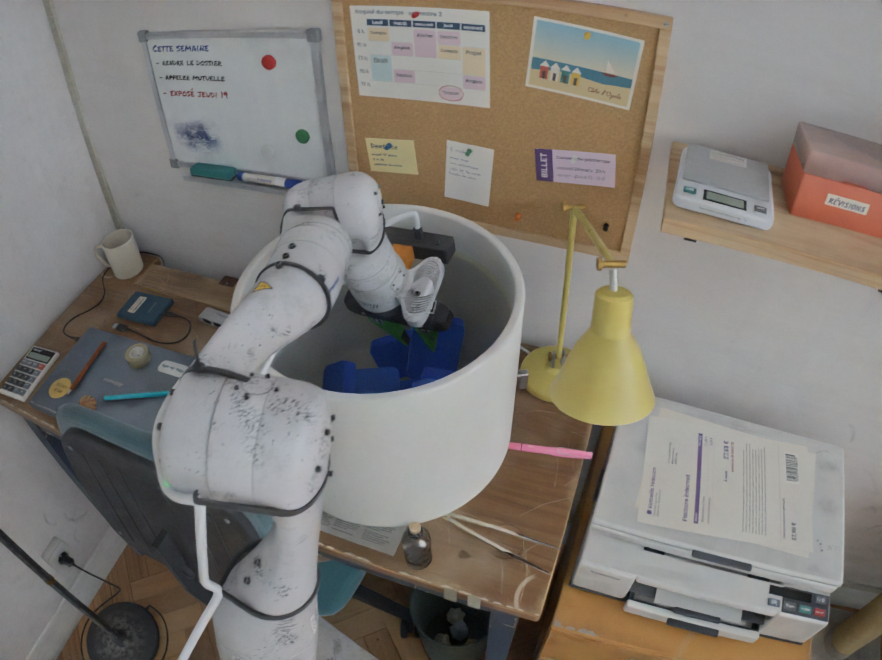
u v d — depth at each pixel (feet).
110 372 3.634
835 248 2.152
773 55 2.254
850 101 2.235
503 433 2.717
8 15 3.007
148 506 2.721
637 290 3.379
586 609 3.121
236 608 1.470
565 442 3.341
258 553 1.476
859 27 2.008
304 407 1.260
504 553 2.895
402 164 3.284
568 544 4.375
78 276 4.303
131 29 3.226
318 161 3.471
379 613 5.032
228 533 2.537
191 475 1.217
